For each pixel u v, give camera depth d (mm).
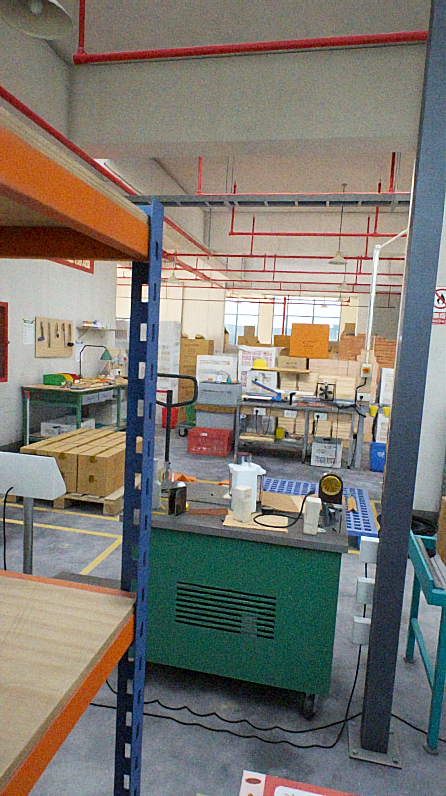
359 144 4283
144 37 4105
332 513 2080
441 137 1567
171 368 8434
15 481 1996
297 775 1710
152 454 663
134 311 652
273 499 2297
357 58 4084
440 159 1574
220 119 4368
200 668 2034
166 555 2014
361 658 2379
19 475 1990
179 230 7276
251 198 4888
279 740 1857
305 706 1954
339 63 4117
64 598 660
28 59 4020
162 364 8470
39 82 4185
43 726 451
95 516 4045
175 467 5744
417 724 1976
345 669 2291
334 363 8041
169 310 15651
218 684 2142
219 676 2194
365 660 2365
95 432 5106
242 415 8467
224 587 1975
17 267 5786
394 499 1711
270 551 1919
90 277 7521
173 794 1612
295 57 4185
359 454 6097
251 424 6903
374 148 4349
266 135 4299
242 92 4305
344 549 1836
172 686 2114
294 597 1917
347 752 1819
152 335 650
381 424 8081
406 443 1684
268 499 2293
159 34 4054
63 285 6794
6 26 3737
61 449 4273
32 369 6241
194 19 3840
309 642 1923
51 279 6496
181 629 2034
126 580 695
